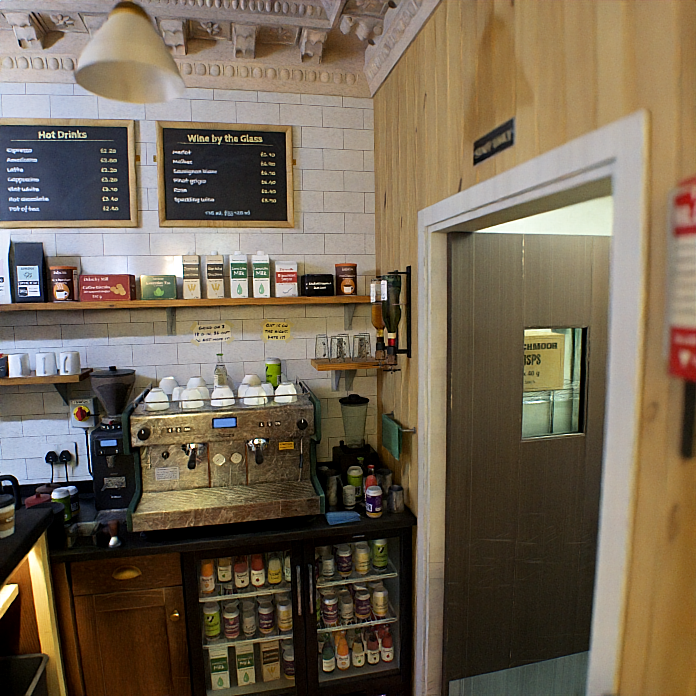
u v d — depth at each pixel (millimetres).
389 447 2098
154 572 1806
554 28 1017
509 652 1918
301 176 2320
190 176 2209
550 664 1966
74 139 2091
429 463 1829
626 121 824
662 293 790
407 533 1991
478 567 1848
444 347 1791
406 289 1988
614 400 885
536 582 1911
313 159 2324
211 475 1995
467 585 1846
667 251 776
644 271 815
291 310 2371
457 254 1710
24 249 1988
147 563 1797
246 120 2243
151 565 1801
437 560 1870
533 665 1948
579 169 950
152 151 2170
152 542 1778
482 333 1757
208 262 2129
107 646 1801
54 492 1869
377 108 2292
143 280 2068
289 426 1876
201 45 2123
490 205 1324
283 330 2369
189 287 2128
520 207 1243
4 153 2036
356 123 2351
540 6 1058
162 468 1950
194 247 2249
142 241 2198
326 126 2322
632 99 828
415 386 1948
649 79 787
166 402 1784
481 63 1328
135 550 1735
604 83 888
